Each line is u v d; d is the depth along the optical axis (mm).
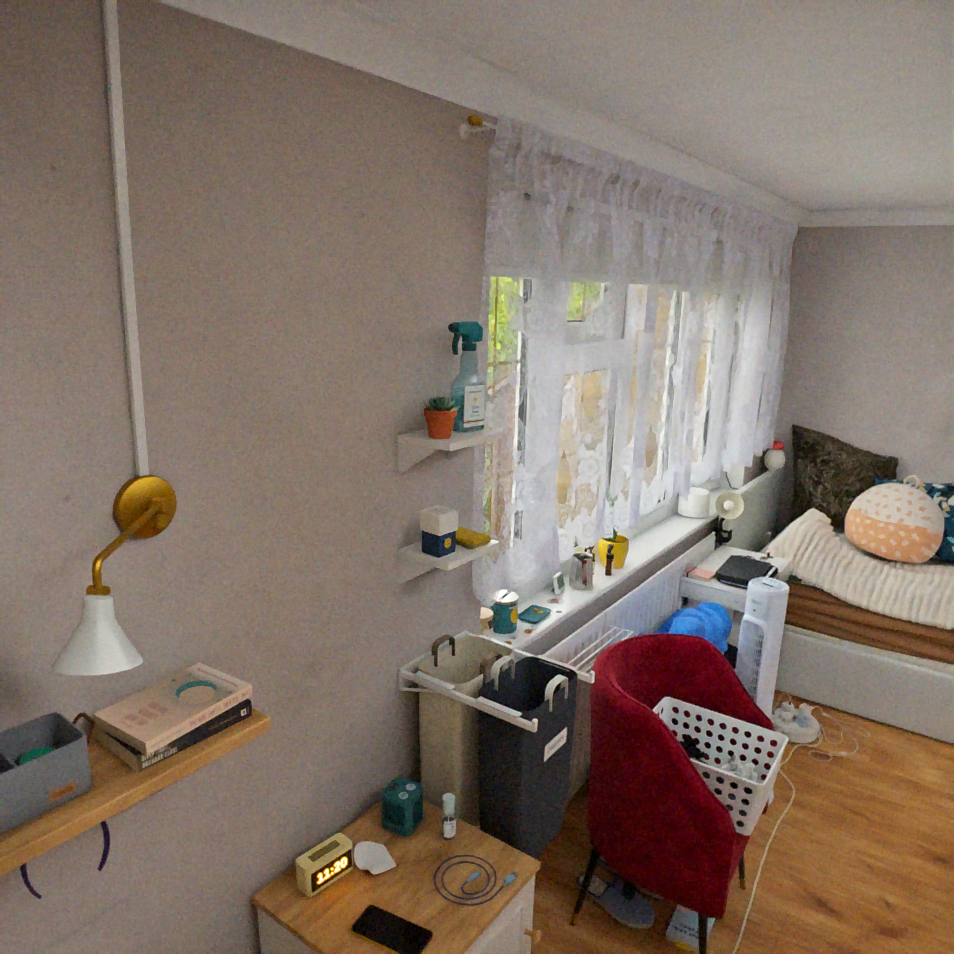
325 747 1591
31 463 1007
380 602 1663
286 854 1544
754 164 2625
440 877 1523
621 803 1928
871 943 2084
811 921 2164
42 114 943
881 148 2259
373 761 1735
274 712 1453
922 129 1987
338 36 1288
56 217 980
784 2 1176
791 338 4115
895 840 2501
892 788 2779
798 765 2919
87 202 1010
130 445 1122
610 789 1960
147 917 1279
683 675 2248
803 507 3969
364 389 1513
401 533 1684
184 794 1306
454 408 1590
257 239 1246
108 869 1202
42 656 1061
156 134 1073
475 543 1688
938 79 1537
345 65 1334
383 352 1540
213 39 1118
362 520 1571
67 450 1045
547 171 1818
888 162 2476
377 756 1744
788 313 3762
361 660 1642
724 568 3056
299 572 1449
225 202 1185
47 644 1064
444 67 1505
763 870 2366
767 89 1679
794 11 1212
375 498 1593
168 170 1097
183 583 1238
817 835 2527
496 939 1475
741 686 2200
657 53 1459
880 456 3904
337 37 1288
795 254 4022
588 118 1963
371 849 1583
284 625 1439
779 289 3914
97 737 1107
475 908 1445
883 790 2767
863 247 3817
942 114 1819
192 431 1206
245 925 1478
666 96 1774
